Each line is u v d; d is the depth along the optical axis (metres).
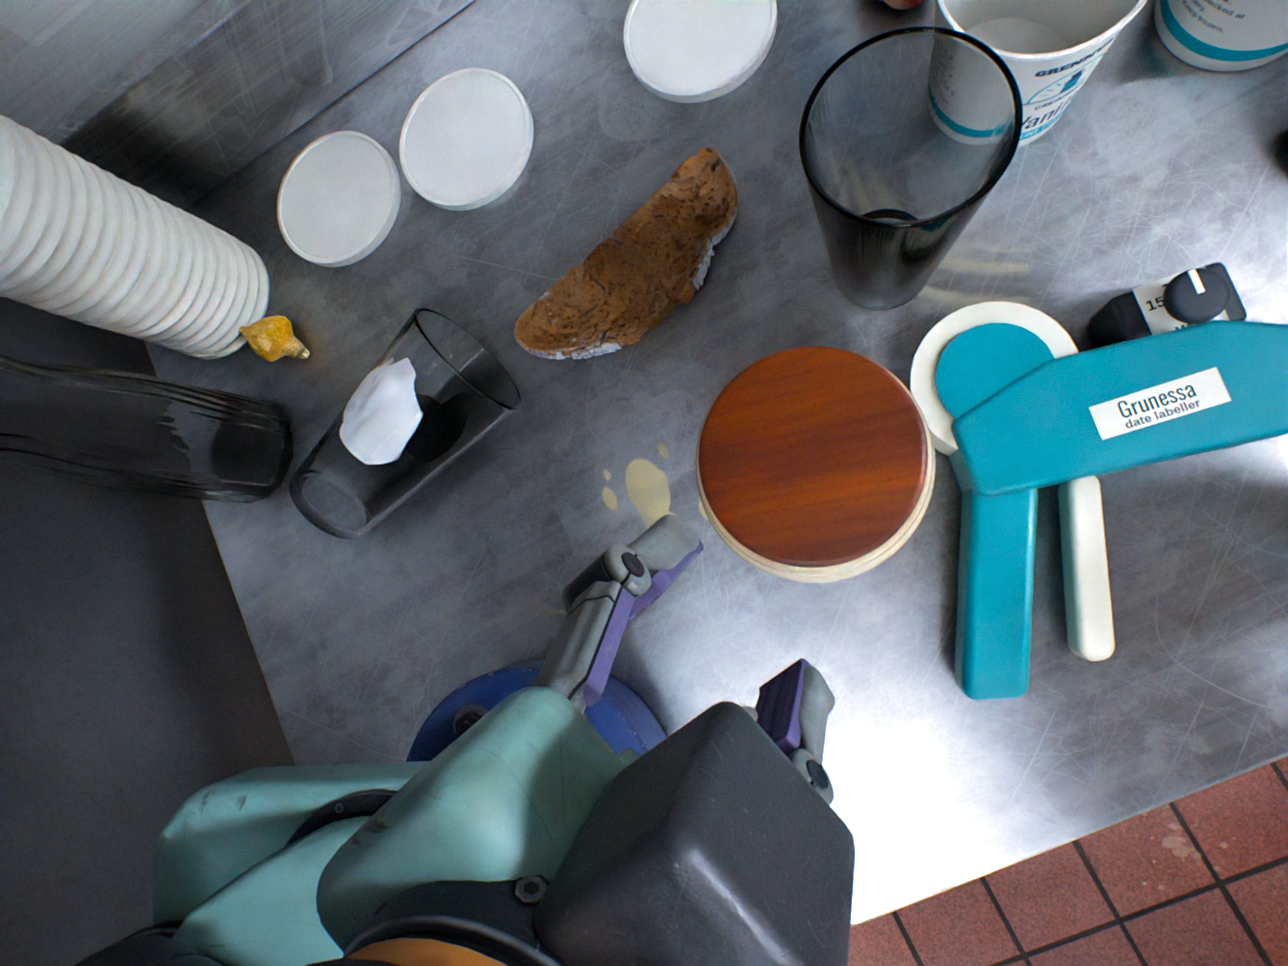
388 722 0.499
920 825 0.408
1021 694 0.370
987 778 0.402
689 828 0.062
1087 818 0.388
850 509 0.316
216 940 0.229
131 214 0.453
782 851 0.069
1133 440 0.362
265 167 0.574
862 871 0.413
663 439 0.468
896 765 0.414
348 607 0.516
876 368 0.319
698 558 0.455
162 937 0.211
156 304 0.481
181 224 0.493
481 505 0.497
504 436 0.498
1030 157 0.428
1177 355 0.361
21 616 0.437
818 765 0.147
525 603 0.482
